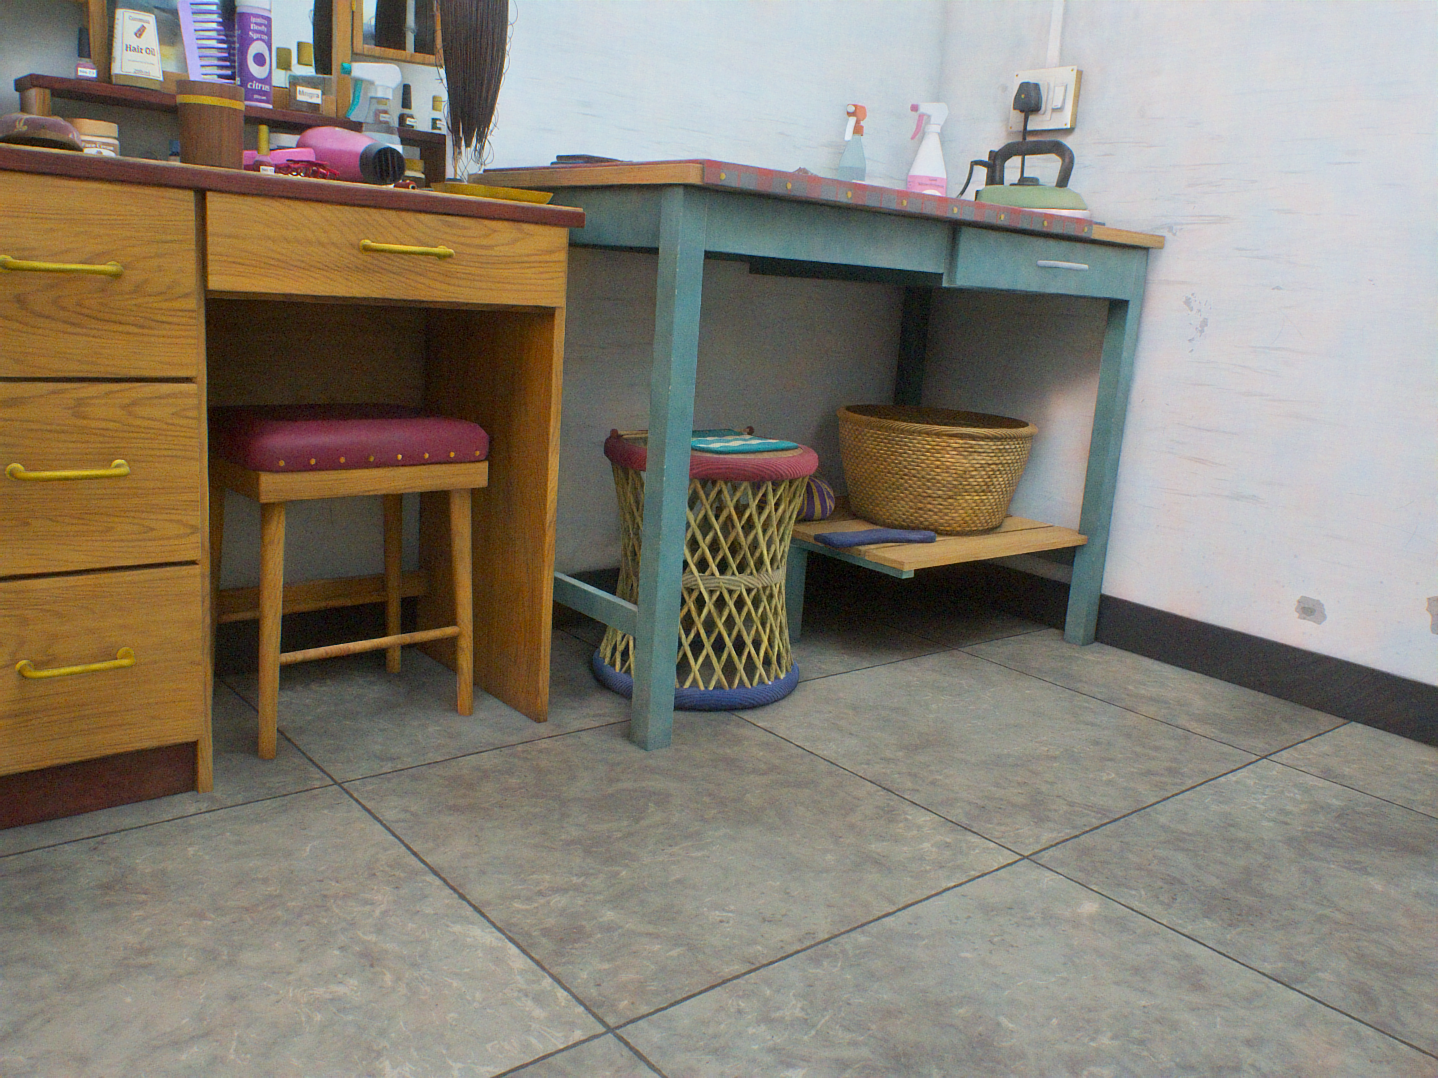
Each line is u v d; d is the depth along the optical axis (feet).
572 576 7.373
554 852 4.523
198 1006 3.456
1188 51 7.167
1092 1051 3.553
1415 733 6.447
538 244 5.197
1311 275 6.718
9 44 5.015
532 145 6.653
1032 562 8.305
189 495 4.470
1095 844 4.927
